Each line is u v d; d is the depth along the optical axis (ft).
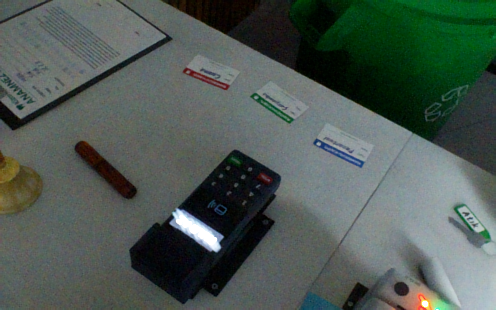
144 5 3.304
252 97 2.909
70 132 2.635
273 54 6.743
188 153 2.632
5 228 2.281
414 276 2.346
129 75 2.919
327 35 4.050
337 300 2.239
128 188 2.390
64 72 2.857
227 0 5.987
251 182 2.304
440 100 4.560
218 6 5.894
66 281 2.165
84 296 2.135
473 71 4.360
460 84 4.452
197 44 3.134
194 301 2.170
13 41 2.961
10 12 3.133
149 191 2.472
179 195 2.476
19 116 2.640
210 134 2.722
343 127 2.849
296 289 2.250
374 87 4.466
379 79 4.377
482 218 2.578
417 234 2.483
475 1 3.720
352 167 2.687
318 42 4.103
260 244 2.363
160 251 1.995
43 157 2.526
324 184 2.604
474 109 6.513
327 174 2.643
